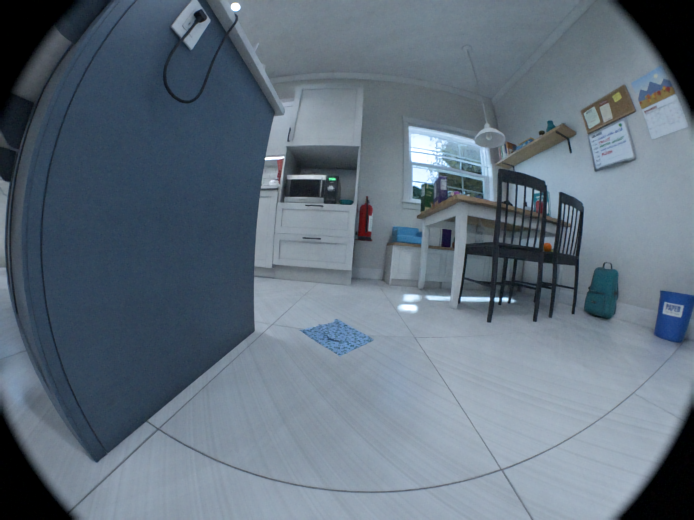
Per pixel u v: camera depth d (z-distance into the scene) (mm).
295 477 182
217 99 326
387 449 247
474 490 136
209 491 120
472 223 1771
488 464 174
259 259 1828
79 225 114
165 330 281
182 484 112
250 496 134
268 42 1512
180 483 112
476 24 944
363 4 1020
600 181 775
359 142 1704
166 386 256
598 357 346
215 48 242
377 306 1199
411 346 670
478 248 1110
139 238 223
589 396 214
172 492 93
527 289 1776
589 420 154
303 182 1808
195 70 226
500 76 1544
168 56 147
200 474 140
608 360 303
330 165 2217
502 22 781
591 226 934
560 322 778
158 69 151
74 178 94
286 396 375
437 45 1418
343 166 2226
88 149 101
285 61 1899
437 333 790
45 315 65
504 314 1036
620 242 646
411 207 2301
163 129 219
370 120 2263
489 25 889
